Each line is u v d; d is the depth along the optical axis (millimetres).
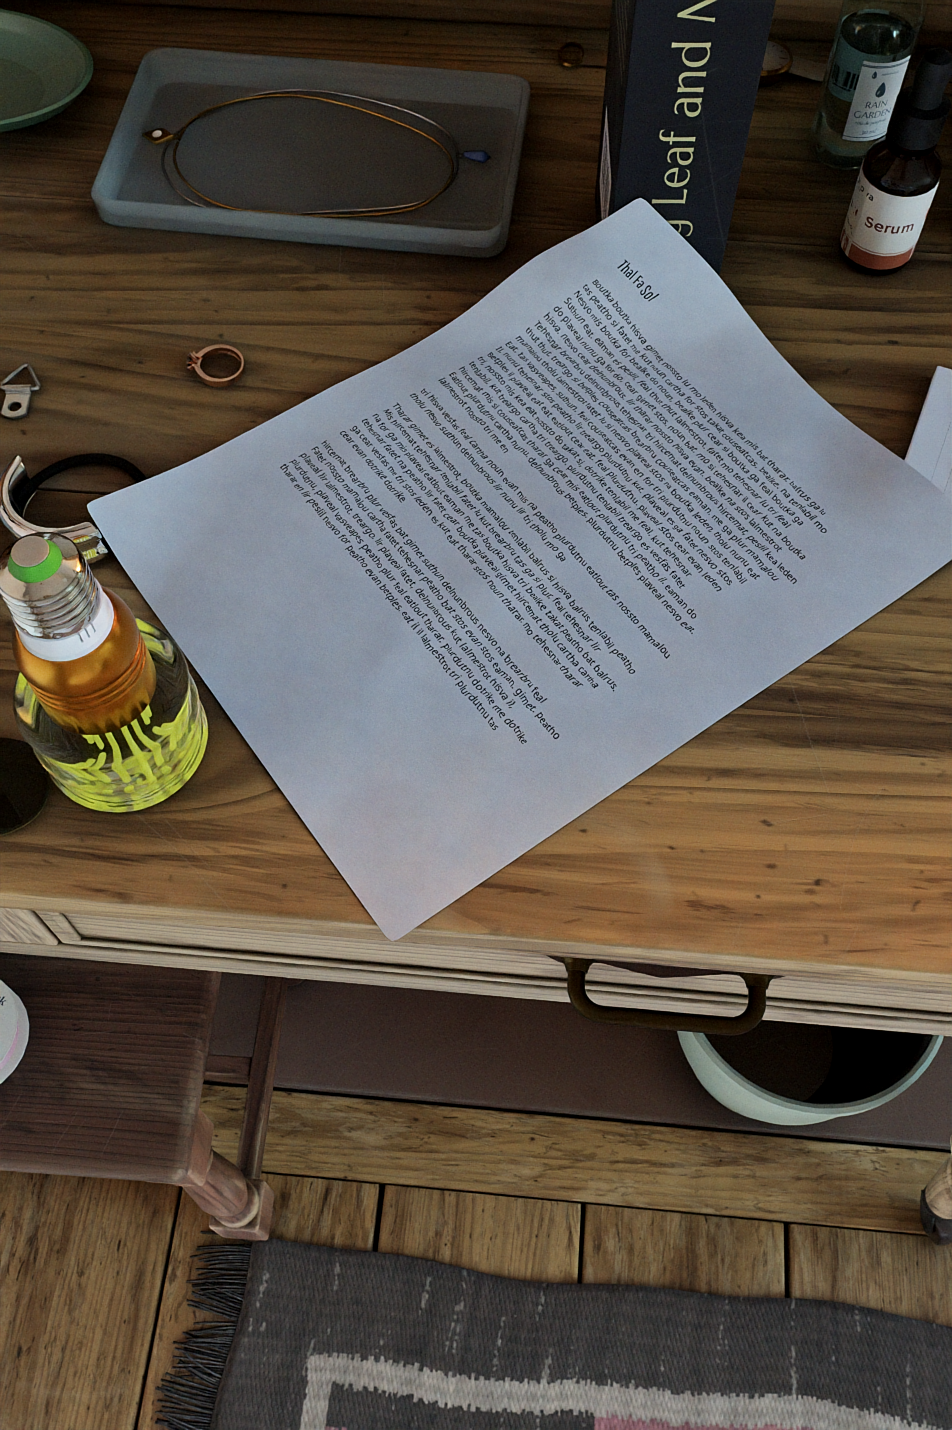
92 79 654
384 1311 1045
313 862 454
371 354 566
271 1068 1067
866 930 442
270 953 569
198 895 448
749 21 454
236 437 540
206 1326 1048
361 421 546
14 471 511
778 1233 1080
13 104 639
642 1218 1085
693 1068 1050
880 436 543
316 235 601
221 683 487
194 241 599
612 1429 1005
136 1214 1088
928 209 564
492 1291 1054
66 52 643
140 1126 682
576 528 520
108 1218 1087
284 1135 1118
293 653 493
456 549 515
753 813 462
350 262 593
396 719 480
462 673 489
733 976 539
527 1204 1091
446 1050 1152
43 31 648
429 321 575
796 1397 1015
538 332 568
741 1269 1067
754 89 477
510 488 530
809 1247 1074
